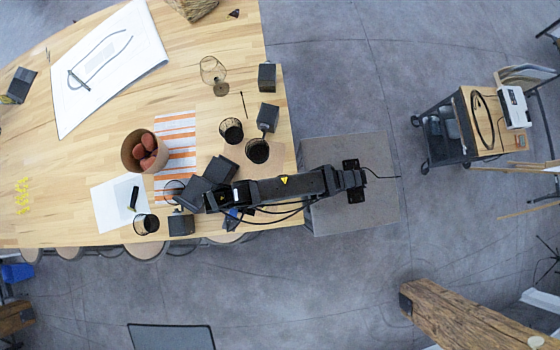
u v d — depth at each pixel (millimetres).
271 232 2007
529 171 1381
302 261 1987
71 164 1072
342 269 1981
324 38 2159
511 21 2258
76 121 1083
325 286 1969
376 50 2153
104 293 1944
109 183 1064
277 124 1089
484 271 1969
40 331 1875
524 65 1679
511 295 1939
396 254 1991
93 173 1068
